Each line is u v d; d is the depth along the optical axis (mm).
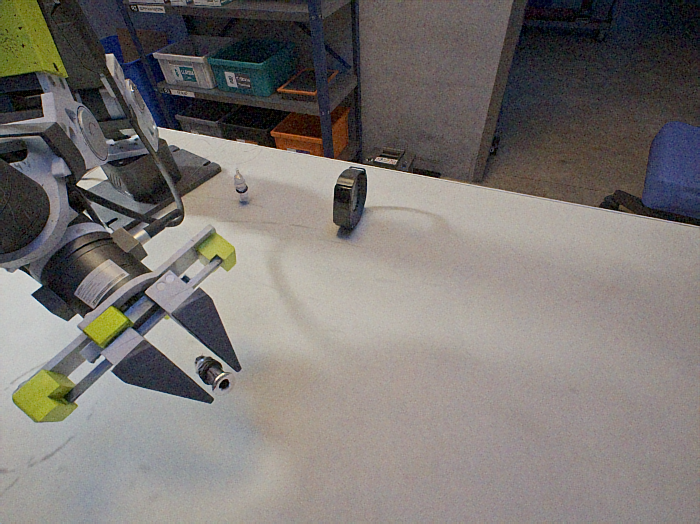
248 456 296
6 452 309
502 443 291
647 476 271
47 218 235
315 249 452
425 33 1620
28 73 268
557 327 359
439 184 528
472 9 1494
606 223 454
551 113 2498
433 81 1745
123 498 281
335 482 280
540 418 303
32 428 321
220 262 299
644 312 365
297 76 1786
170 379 243
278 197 529
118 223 494
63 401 234
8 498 285
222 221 499
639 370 325
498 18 1481
